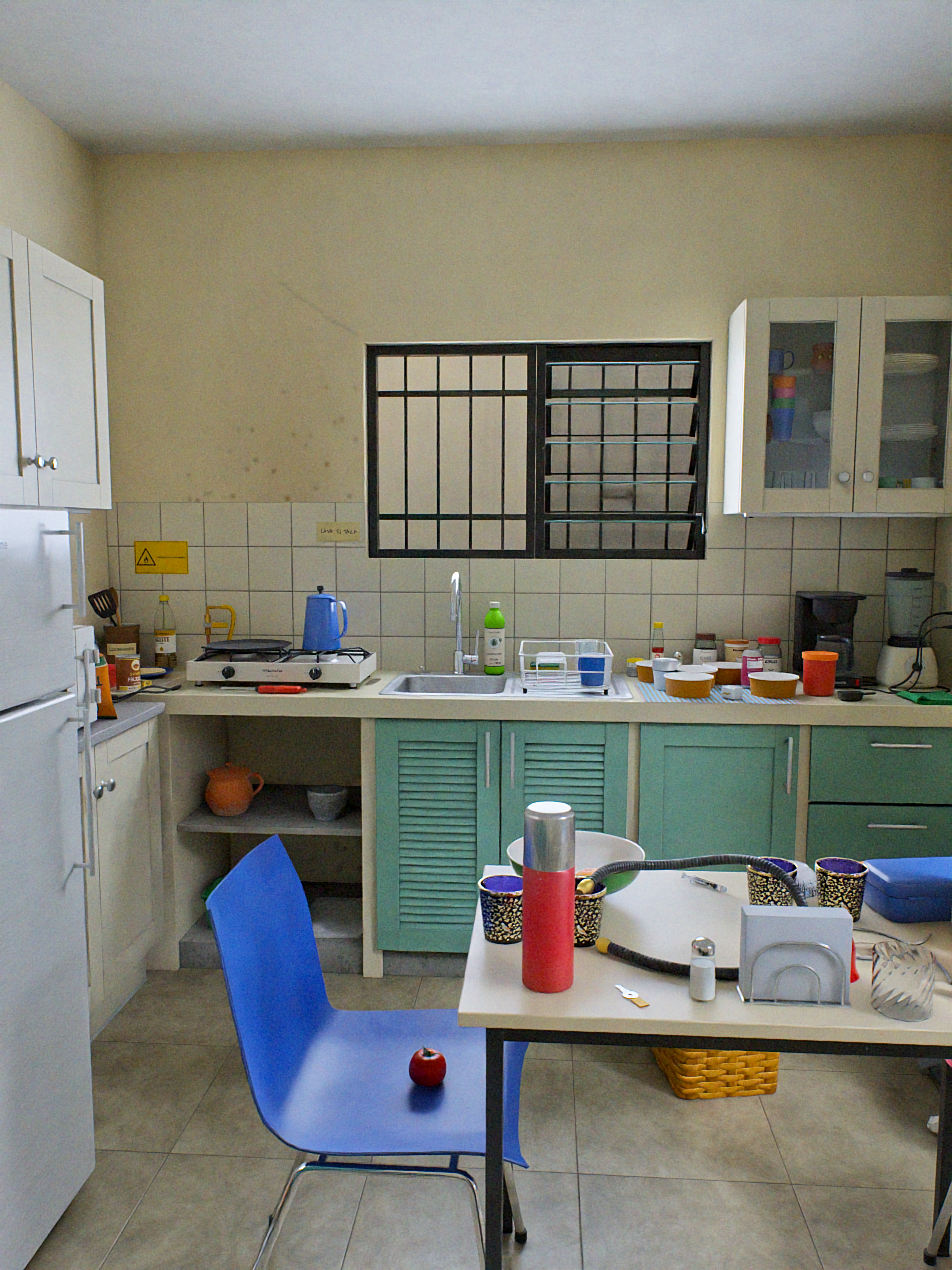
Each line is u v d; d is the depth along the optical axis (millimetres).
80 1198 2063
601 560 3436
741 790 2922
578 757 2943
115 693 3004
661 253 3311
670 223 3298
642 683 3221
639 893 1799
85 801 2503
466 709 2927
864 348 3018
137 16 2489
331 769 3587
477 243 3351
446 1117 1597
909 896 1654
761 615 3416
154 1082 2495
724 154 3262
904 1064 2589
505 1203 1957
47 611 1863
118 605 3542
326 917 3298
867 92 2910
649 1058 2615
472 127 3171
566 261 3336
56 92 2925
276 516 3501
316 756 3586
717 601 3422
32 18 2501
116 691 3043
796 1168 2166
